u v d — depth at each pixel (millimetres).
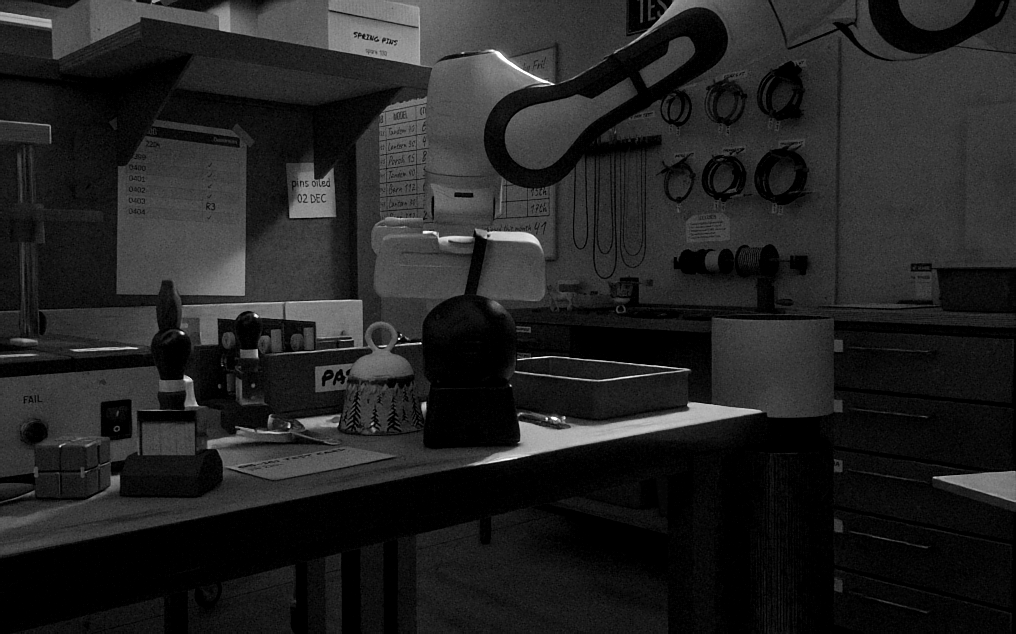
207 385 1224
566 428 1031
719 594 2018
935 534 2427
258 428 948
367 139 1688
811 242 3257
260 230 1581
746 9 973
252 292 1574
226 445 950
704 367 3617
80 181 1392
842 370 2591
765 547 1934
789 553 1925
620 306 3639
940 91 2960
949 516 2400
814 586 1940
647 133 3750
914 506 2463
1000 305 2386
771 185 3361
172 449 757
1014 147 2812
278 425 993
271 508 717
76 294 1393
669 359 3734
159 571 662
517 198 4318
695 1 970
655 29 959
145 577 656
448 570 3449
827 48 3197
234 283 1551
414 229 1117
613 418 1097
